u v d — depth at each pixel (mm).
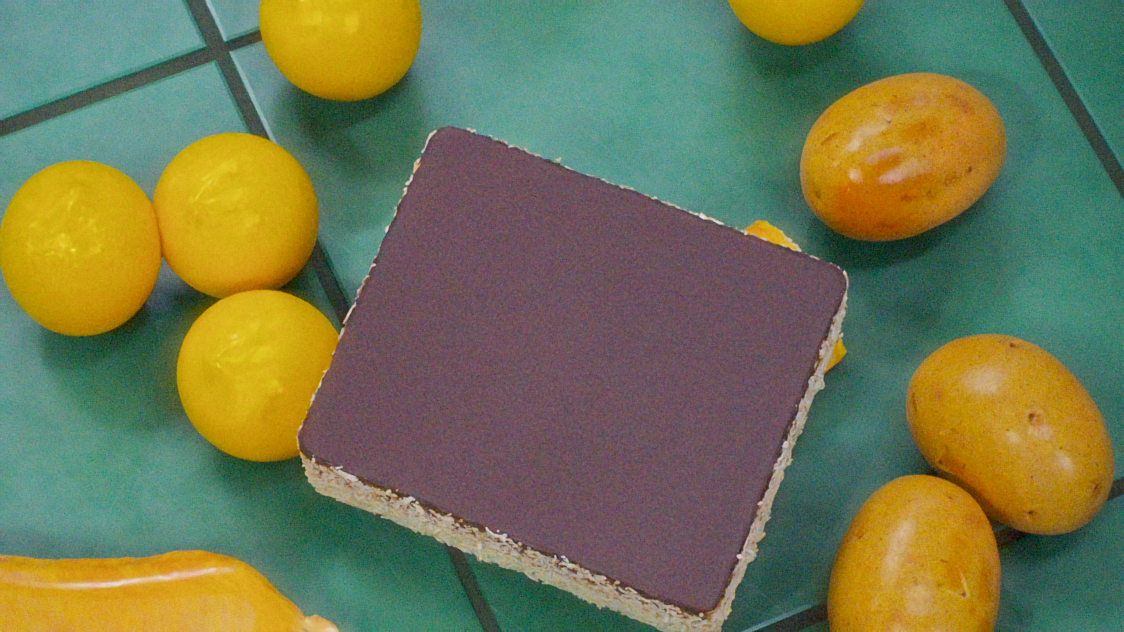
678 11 1262
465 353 1089
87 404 1172
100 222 1125
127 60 1241
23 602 1082
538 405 1083
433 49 1249
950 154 1173
